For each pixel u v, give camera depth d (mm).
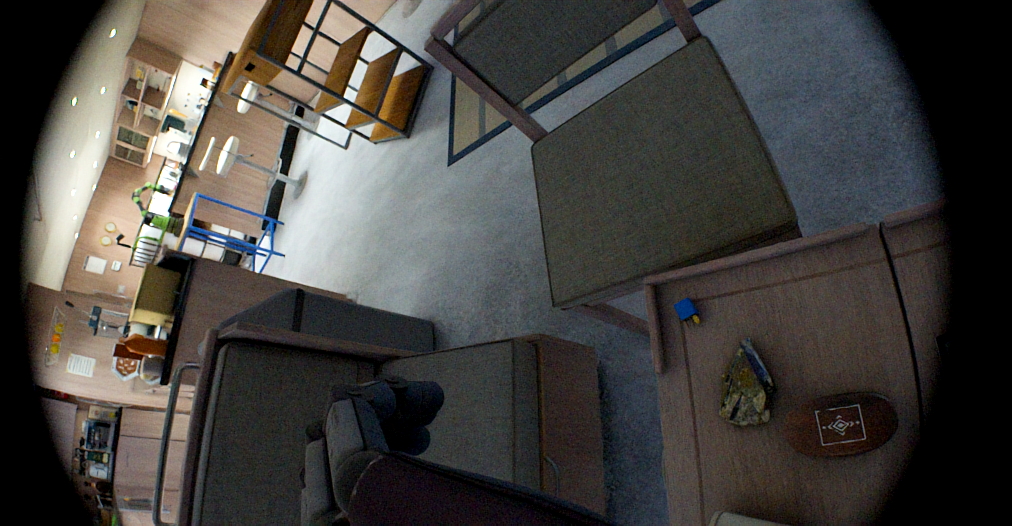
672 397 551
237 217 3835
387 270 2255
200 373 984
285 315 1344
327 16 3614
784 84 1023
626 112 802
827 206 888
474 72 829
